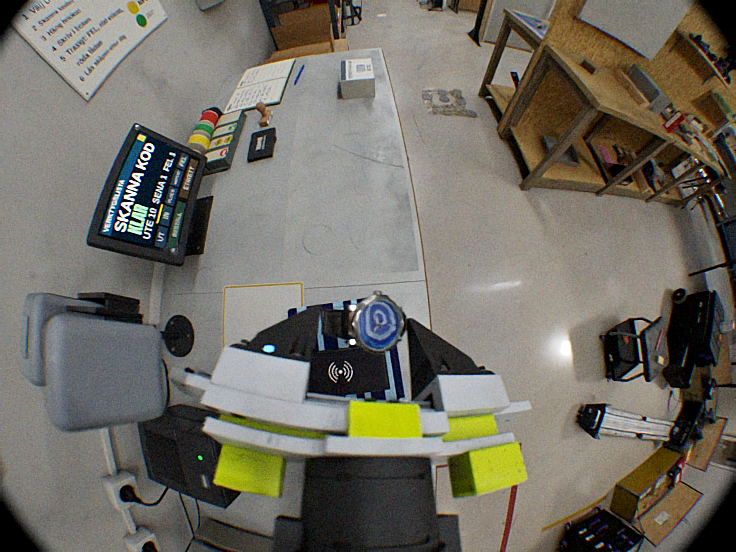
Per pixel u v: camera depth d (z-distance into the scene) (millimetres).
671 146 1037
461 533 880
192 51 470
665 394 886
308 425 79
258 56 933
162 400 63
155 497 268
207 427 67
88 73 178
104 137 275
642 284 1183
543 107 1222
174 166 376
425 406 111
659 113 588
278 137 559
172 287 470
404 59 1943
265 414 78
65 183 207
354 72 528
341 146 533
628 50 521
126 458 250
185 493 230
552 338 1185
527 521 835
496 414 104
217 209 514
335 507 54
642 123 583
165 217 357
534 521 823
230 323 440
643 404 924
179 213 384
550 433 1020
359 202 488
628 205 1370
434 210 1449
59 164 185
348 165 516
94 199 280
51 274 190
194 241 490
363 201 488
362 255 458
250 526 312
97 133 255
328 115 568
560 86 1005
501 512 896
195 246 486
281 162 534
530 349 1184
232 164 549
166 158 359
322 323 178
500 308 1265
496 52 1250
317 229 479
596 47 627
